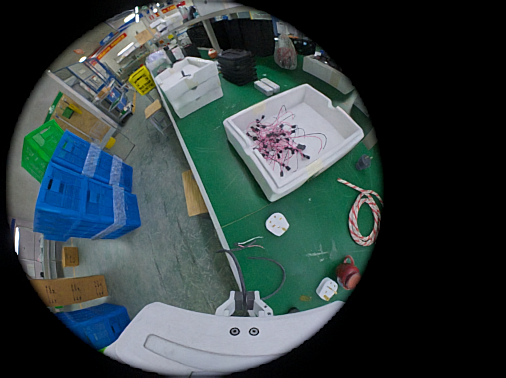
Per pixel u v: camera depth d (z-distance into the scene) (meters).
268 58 0.456
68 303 0.732
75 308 1.680
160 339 0.054
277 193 0.216
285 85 0.359
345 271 0.113
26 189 2.228
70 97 1.438
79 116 1.859
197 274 0.970
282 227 0.234
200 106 0.502
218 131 0.423
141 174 1.695
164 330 0.063
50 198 0.578
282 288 0.203
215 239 1.014
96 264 1.617
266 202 0.289
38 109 1.126
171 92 0.398
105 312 0.912
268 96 0.379
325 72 0.235
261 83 0.383
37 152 0.599
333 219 0.196
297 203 0.253
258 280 0.236
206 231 1.070
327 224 0.201
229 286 0.830
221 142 0.402
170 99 0.426
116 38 3.436
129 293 1.177
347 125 0.171
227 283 0.845
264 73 0.427
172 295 0.981
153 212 1.387
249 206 0.305
